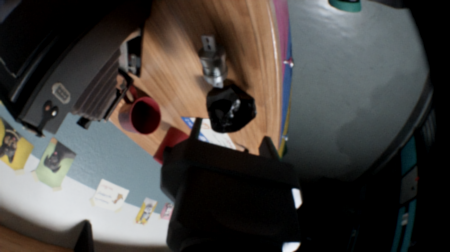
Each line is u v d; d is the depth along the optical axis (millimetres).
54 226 396
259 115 212
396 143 429
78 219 473
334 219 1702
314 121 1145
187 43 173
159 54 216
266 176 97
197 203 81
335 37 515
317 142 1311
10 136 266
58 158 398
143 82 317
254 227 70
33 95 68
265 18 100
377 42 274
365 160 897
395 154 471
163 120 451
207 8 121
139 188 688
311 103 1030
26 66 63
